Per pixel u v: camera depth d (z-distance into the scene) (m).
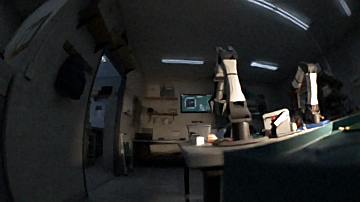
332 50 1.817
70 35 0.710
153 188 1.470
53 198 0.317
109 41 1.249
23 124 0.267
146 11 1.782
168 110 3.816
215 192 0.251
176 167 2.924
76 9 0.658
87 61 1.012
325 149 0.091
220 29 2.271
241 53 3.008
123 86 2.349
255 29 2.153
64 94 0.700
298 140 0.179
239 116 0.402
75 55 0.769
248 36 2.386
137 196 1.134
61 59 0.666
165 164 3.241
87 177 1.270
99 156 2.981
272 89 4.641
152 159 3.250
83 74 0.891
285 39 2.244
